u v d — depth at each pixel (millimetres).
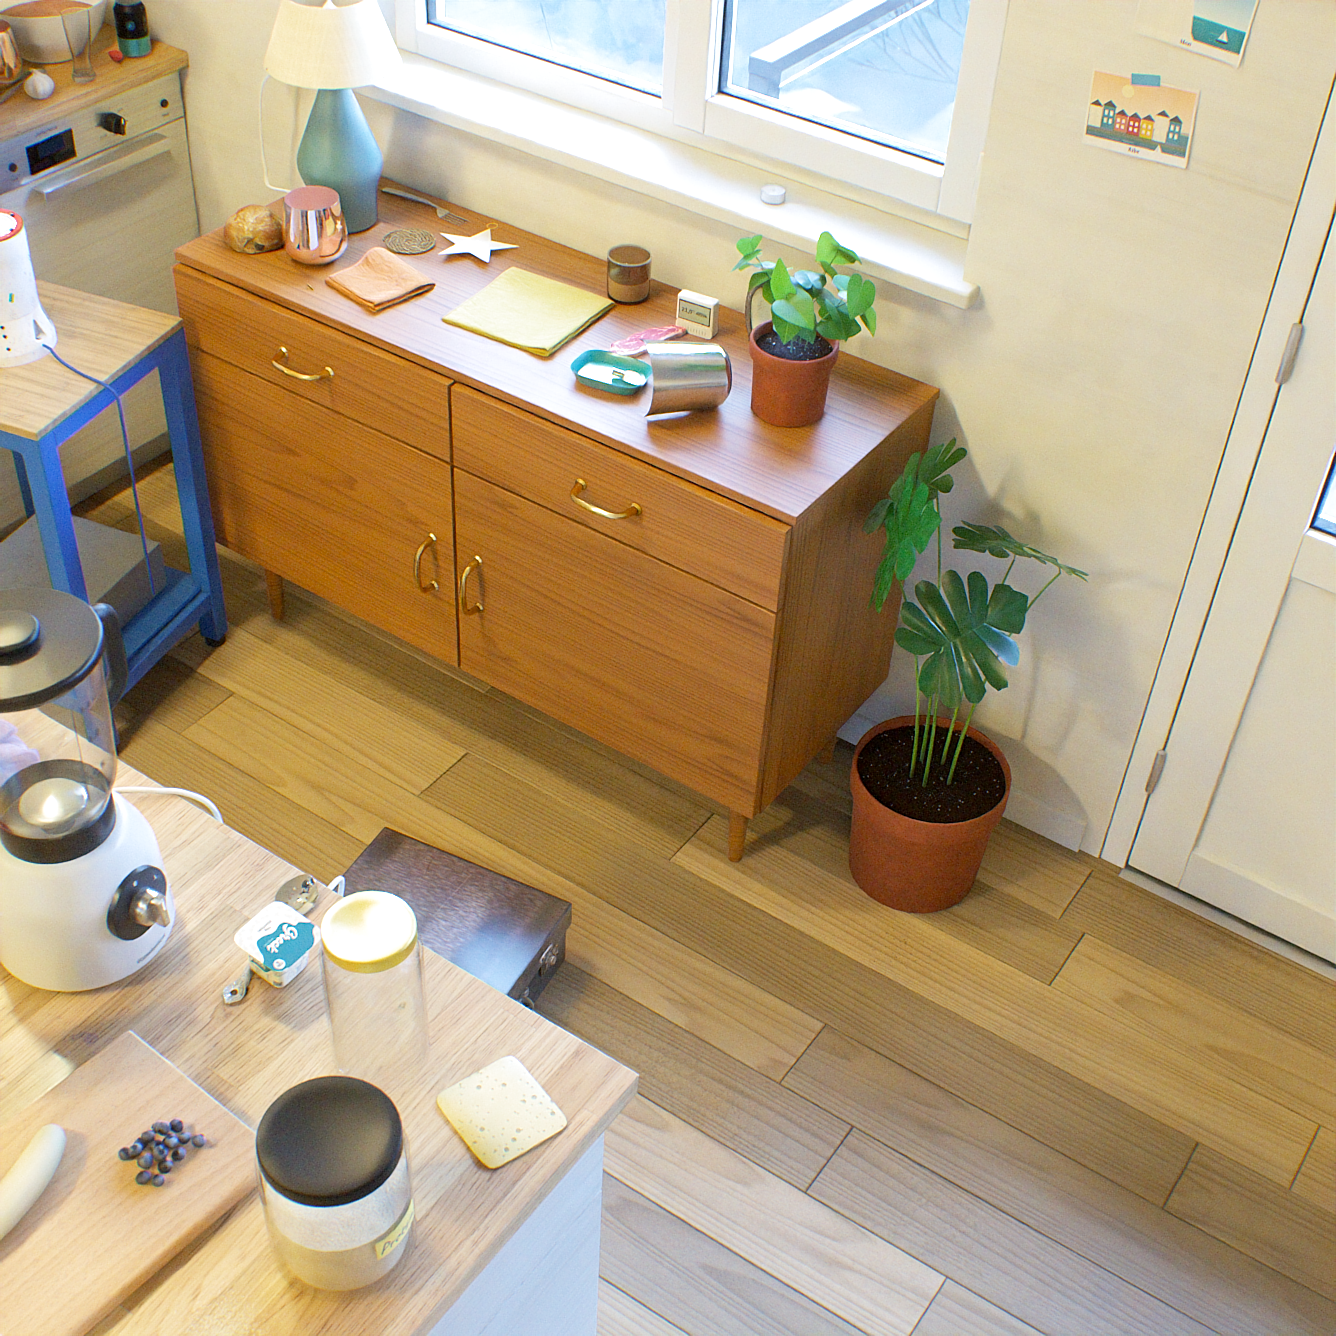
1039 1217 2501
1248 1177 2569
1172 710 2788
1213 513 2552
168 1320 1369
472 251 2901
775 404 2549
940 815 2792
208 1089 1536
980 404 2682
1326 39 2100
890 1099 2642
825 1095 2641
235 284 2831
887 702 3139
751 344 2524
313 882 1714
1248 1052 2746
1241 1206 2531
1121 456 2588
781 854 3013
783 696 2669
